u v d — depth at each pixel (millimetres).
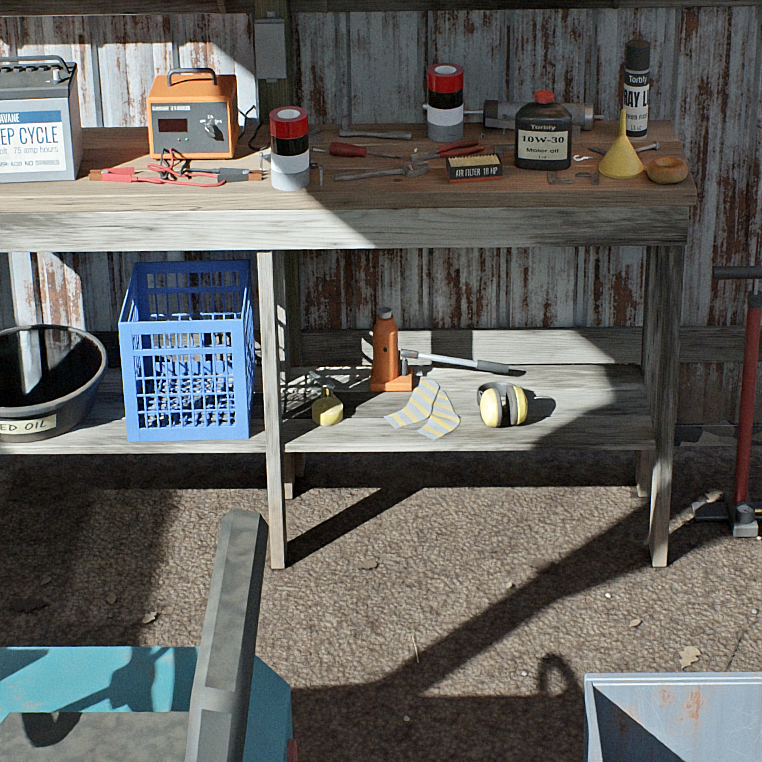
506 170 4052
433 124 4209
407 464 4787
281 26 4190
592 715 2746
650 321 4422
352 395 4451
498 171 3994
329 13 4349
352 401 4424
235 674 2172
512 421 4270
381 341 4422
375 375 4475
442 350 4680
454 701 3913
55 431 4287
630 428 4280
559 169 4042
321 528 4528
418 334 4663
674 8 4342
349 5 4319
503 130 4247
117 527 4551
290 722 2991
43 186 4025
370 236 3995
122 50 4397
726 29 4344
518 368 4557
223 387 4483
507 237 3989
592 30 4367
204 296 4656
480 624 4157
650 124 4289
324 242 4003
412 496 4652
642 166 4029
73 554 4450
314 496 4659
